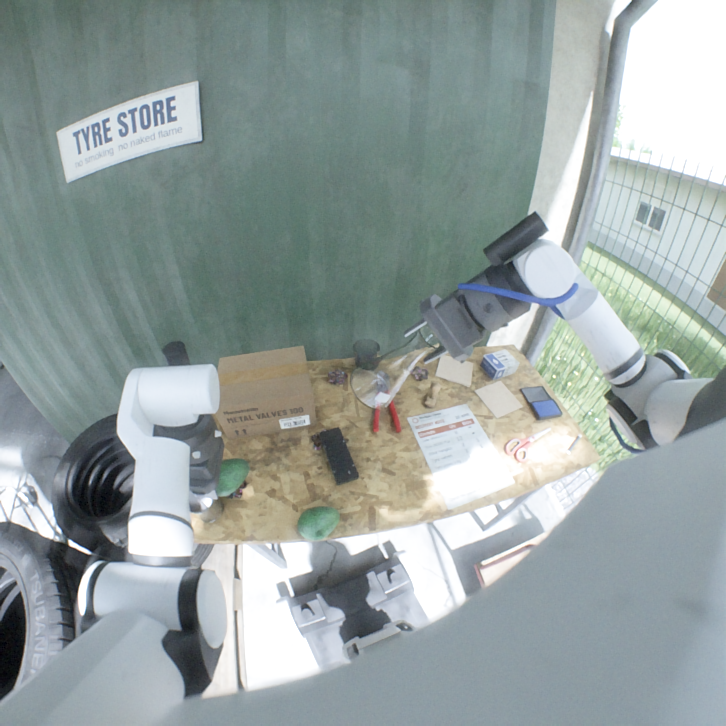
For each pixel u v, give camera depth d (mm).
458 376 929
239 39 413
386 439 740
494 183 778
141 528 192
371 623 739
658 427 195
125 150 522
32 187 459
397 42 478
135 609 124
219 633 150
